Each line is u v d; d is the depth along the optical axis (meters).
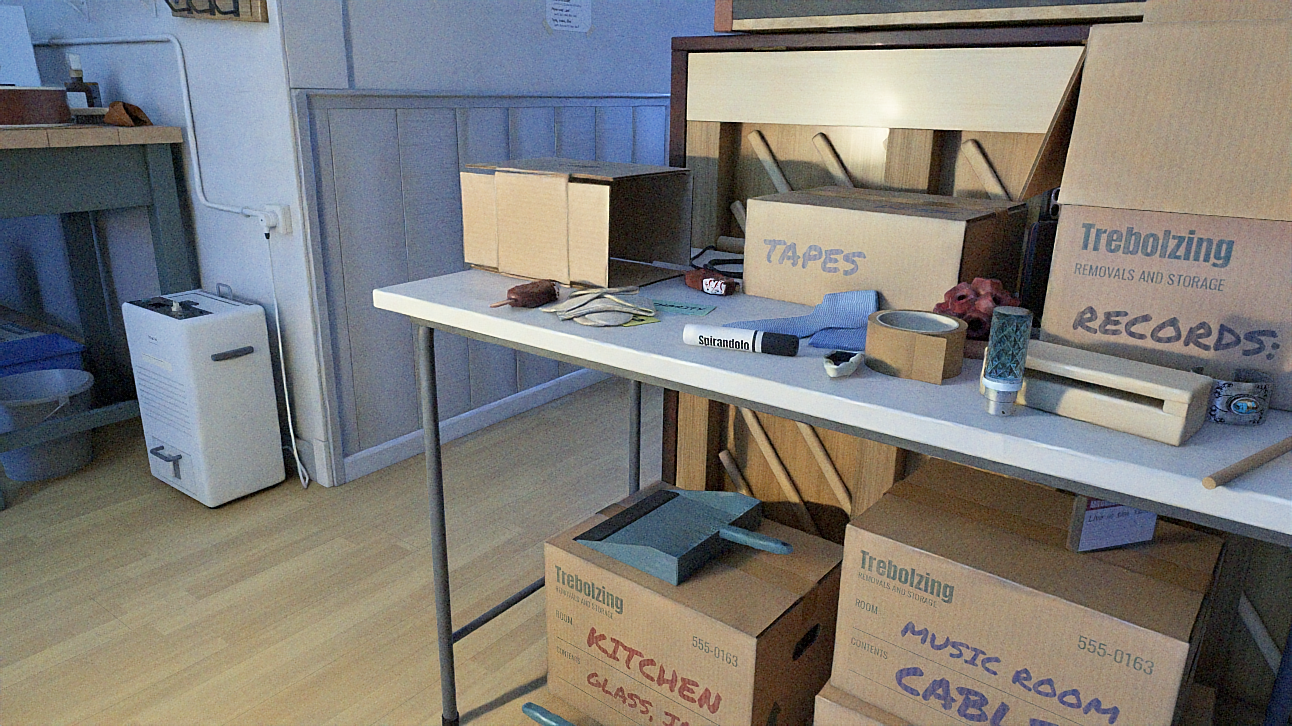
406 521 2.074
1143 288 0.812
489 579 1.834
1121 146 0.773
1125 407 0.711
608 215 1.133
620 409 2.820
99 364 2.762
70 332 3.103
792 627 1.248
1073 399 0.741
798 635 1.272
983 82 1.228
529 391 2.791
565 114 2.686
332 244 2.109
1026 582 0.885
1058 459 0.689
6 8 2.418
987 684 0.931
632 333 0.992
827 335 0.972
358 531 2.024
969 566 0.914
